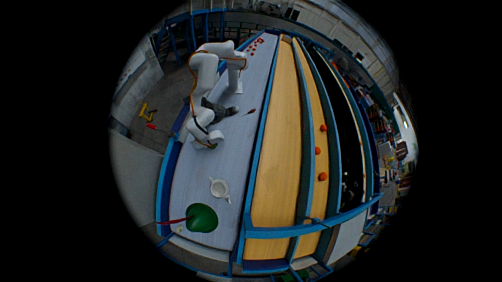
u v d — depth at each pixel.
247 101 0.837
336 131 0.662
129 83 0.661
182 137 0.539
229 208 0.503
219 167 0.591
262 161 0.553
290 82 0.908
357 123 0.999
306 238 0.398
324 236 0.379
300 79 0.891
